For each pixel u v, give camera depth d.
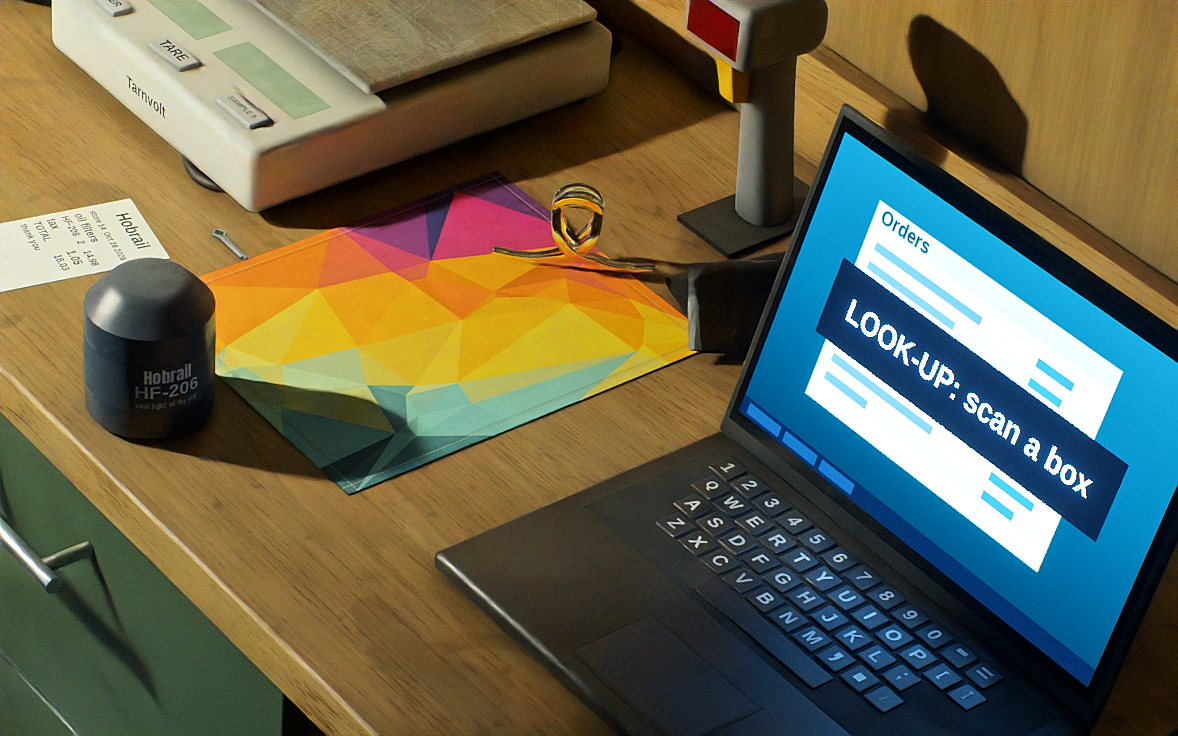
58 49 2.486
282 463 2.116
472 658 1.983
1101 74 2.208
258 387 2.175
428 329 2.240
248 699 2.065
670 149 2.442
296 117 2.324
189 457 2.114
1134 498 1.922
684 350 2.244
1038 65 2.252
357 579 2.032
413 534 2.070
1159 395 1.906
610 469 2.137
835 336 2.077
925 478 2.031
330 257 2.298
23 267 2.262
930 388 2.025
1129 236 2.234
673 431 2.174
